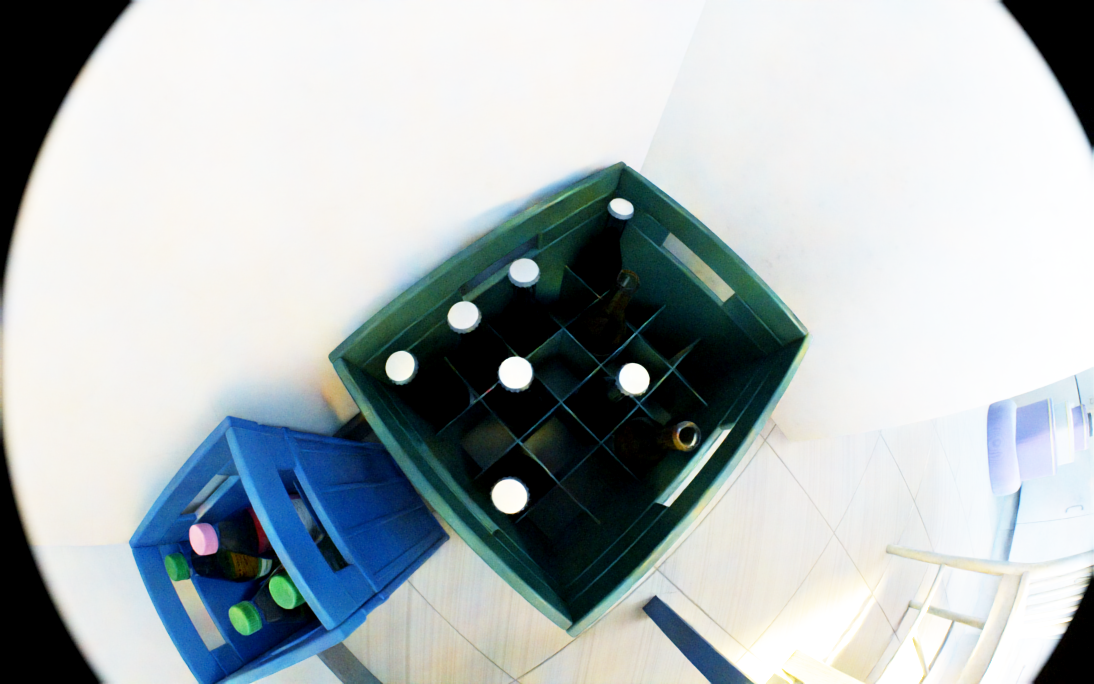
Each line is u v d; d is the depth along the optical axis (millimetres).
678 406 489
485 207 296
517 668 381
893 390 299
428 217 252
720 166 336
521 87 193
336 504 244
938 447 619
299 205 148
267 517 147
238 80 59
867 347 310
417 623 387
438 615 398
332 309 245
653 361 457
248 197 113
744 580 465
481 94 178
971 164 90
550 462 492
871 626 422
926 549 501
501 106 199
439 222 267
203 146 68
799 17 127
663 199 329
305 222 162
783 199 299
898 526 521
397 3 82
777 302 302
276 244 154
